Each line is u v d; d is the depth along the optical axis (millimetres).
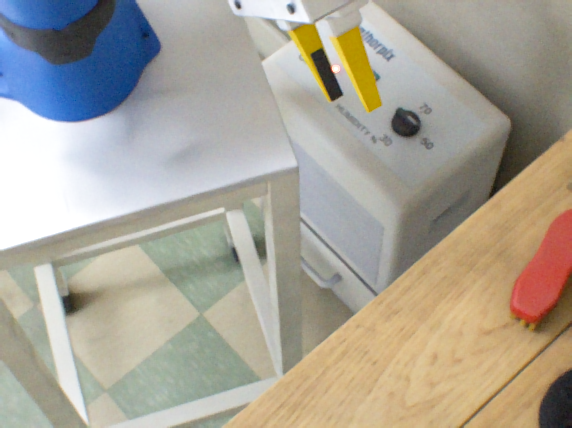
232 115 1100
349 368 1007
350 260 1771
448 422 981
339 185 1600
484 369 1004
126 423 1698
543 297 991
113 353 1971
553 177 1097
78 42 1005
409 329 1024
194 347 1973
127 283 2036
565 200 1085
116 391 1937
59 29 987
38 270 1825
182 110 1104
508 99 1633
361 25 1636
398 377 1002
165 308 2010
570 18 1383
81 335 1989
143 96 1113
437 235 1691
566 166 1103
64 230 1043
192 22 1156
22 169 1076
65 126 1098
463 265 1054
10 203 1058
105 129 1095
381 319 1029
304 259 1892
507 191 1091
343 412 988
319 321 1992
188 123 1096
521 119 1639
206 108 1104
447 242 1066
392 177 1512
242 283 2031
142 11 1154
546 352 1010
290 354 1561
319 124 1556
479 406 988
